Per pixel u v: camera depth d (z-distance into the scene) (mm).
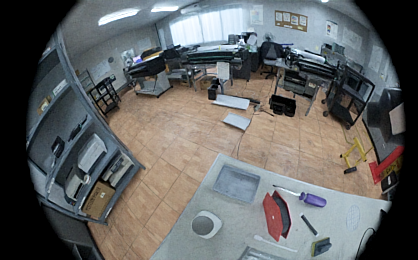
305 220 183
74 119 555
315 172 927
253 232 206
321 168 932
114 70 3409
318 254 86
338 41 1249
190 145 1430
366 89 1087
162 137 1583
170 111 2006
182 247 189
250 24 2553
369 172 534
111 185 919
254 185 294
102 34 1545
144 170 1231
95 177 621
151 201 961
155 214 863
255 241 187
